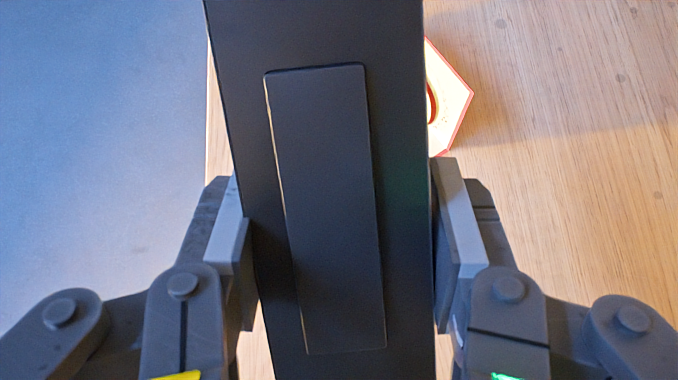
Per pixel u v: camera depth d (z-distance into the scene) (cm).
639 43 45.3
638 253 38.8
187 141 143.3
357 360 10.9
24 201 138.9
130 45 155.6
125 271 131.0
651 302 37.5
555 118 43.1
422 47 8.5
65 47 156.4
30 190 140.0
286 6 8.2
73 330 7.4
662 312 37.2
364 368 11.0
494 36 46.2
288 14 8.2
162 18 158.7
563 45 45.6
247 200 9.5
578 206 40.3
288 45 8.4
